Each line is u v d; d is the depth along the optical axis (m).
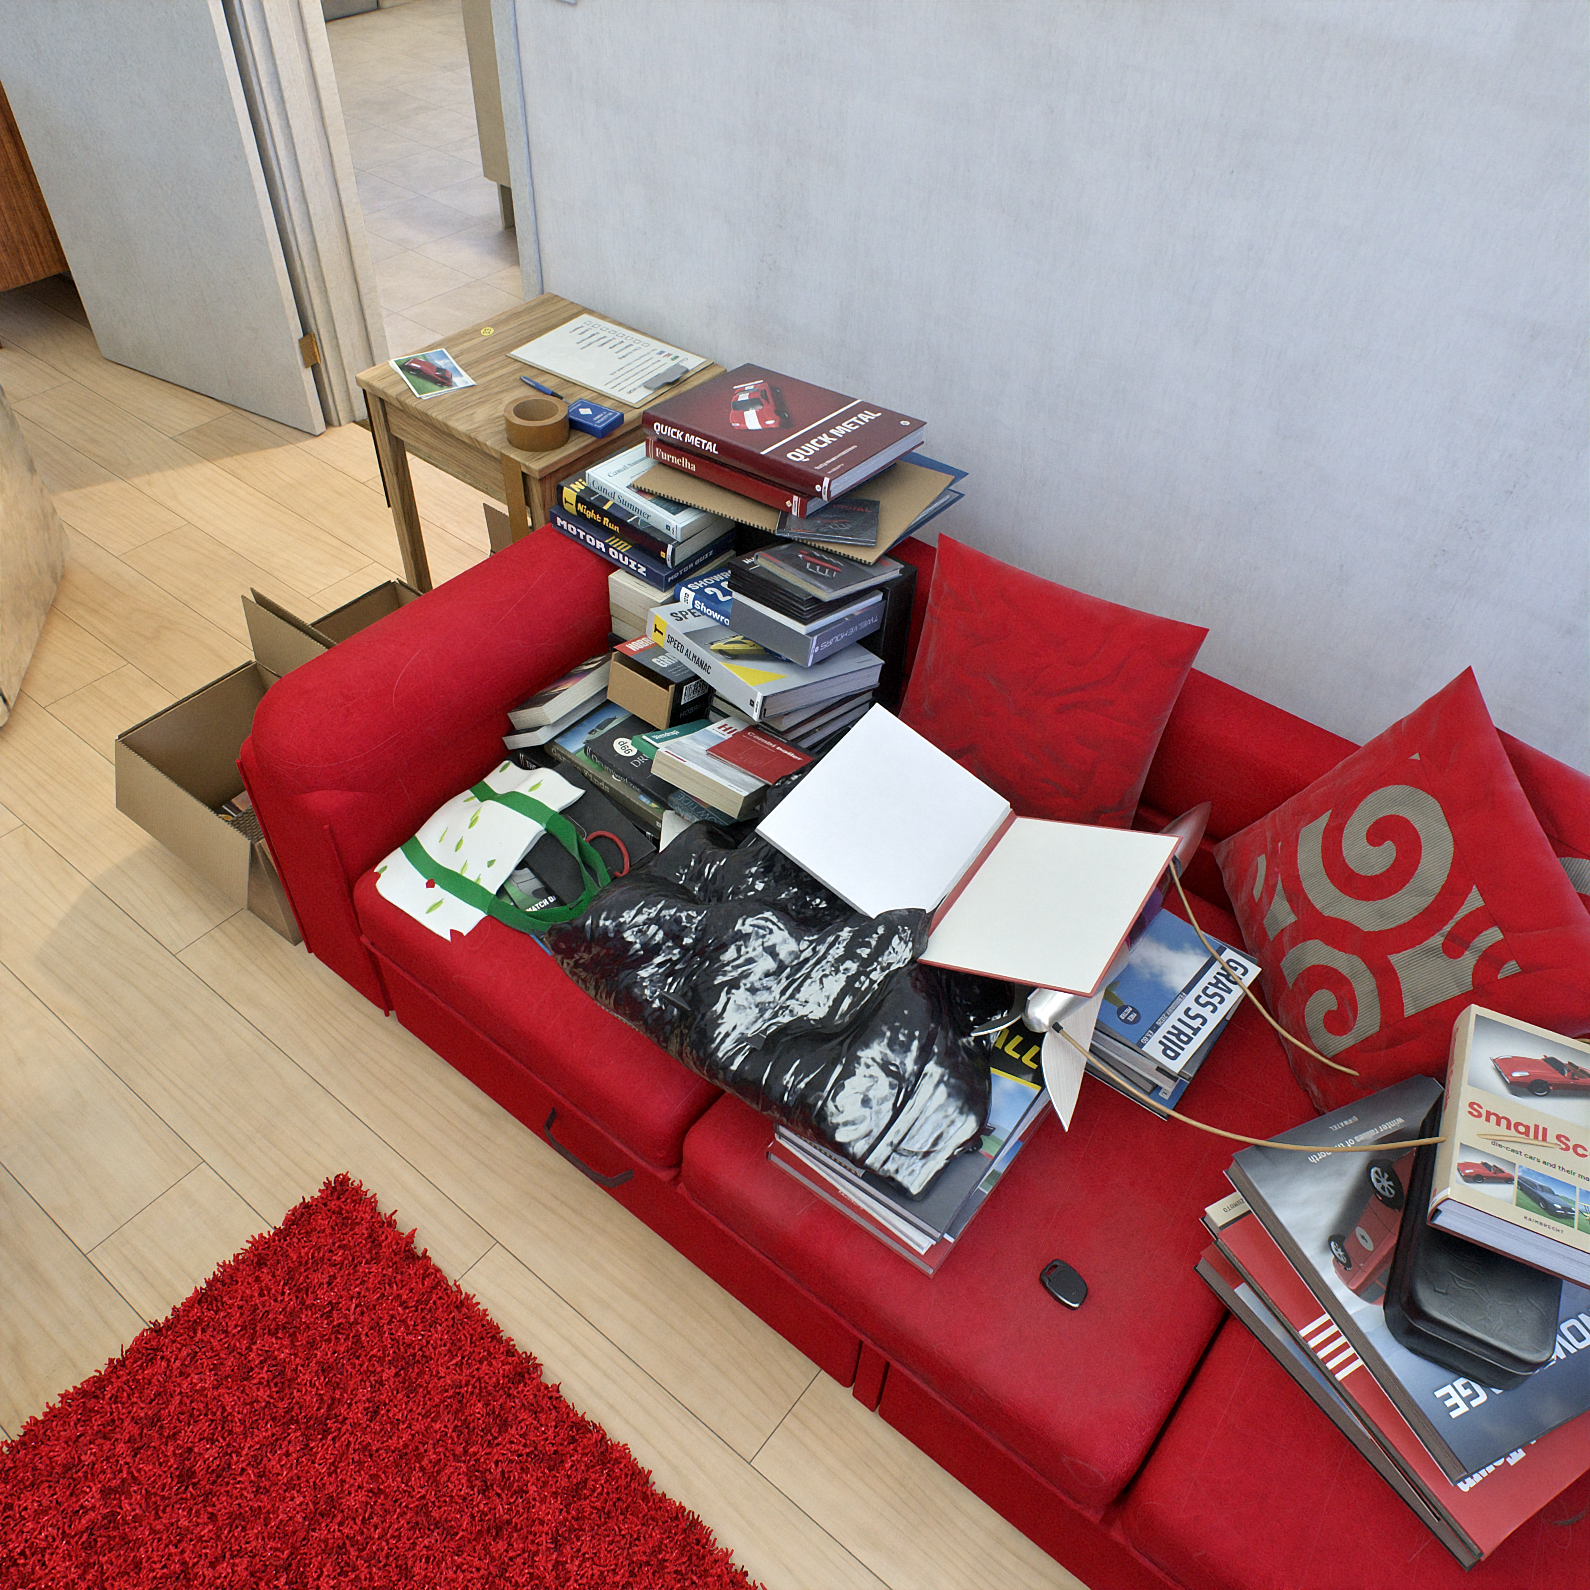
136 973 2.152
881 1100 1.346
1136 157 1.716
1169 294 1.791
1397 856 1.479
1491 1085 1.237
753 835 1.626
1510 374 1.576
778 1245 1.480
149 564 2.949
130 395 3.475
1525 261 1.500
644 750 1.738
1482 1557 1.193
